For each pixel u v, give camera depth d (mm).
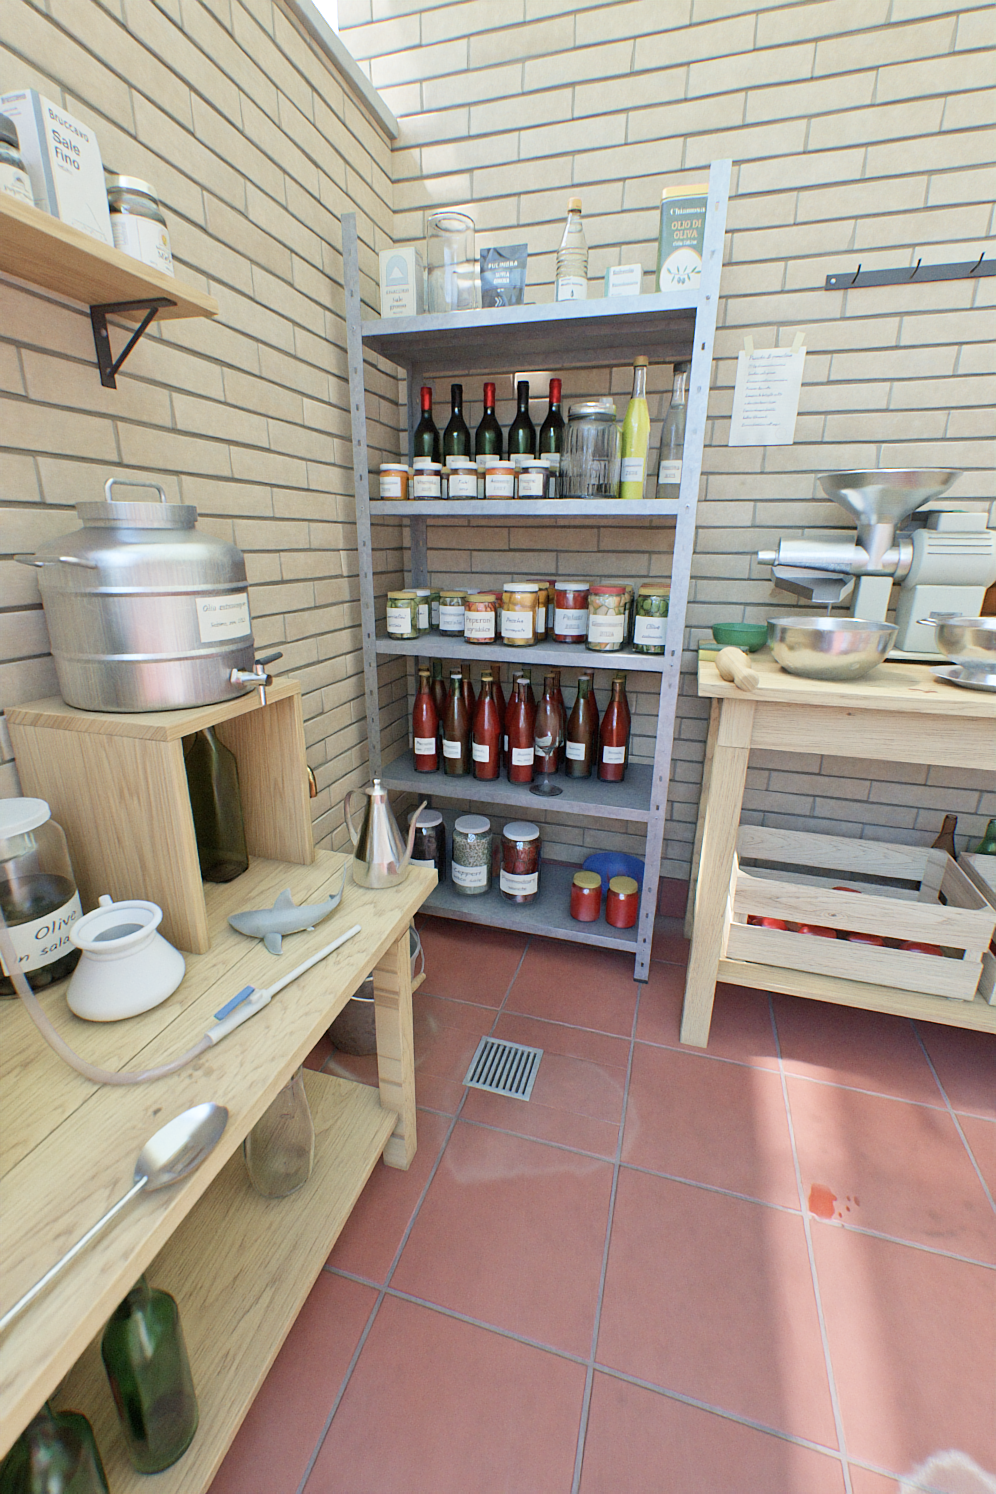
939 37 1292
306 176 1322
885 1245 1084
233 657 862
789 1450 838
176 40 988
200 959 846
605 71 1463
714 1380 907
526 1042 1513
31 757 838
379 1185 1175
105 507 775
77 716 793
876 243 1413
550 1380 905
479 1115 1320
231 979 809
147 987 743
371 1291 1009
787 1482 809
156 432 1026
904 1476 816
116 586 753
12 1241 506
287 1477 809
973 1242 1090
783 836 1671
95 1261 493
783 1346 946
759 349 1530
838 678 1238
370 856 1009
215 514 1176
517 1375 910
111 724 779
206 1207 993
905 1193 1171
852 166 1387
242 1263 917
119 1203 518
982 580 1350
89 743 799
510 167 1572
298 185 1307
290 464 1367
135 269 787
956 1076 1430
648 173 1495
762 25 1363
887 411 1498
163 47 967
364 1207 1136
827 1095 1377
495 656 1573
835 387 1510
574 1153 1240
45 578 771
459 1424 859
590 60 1465
